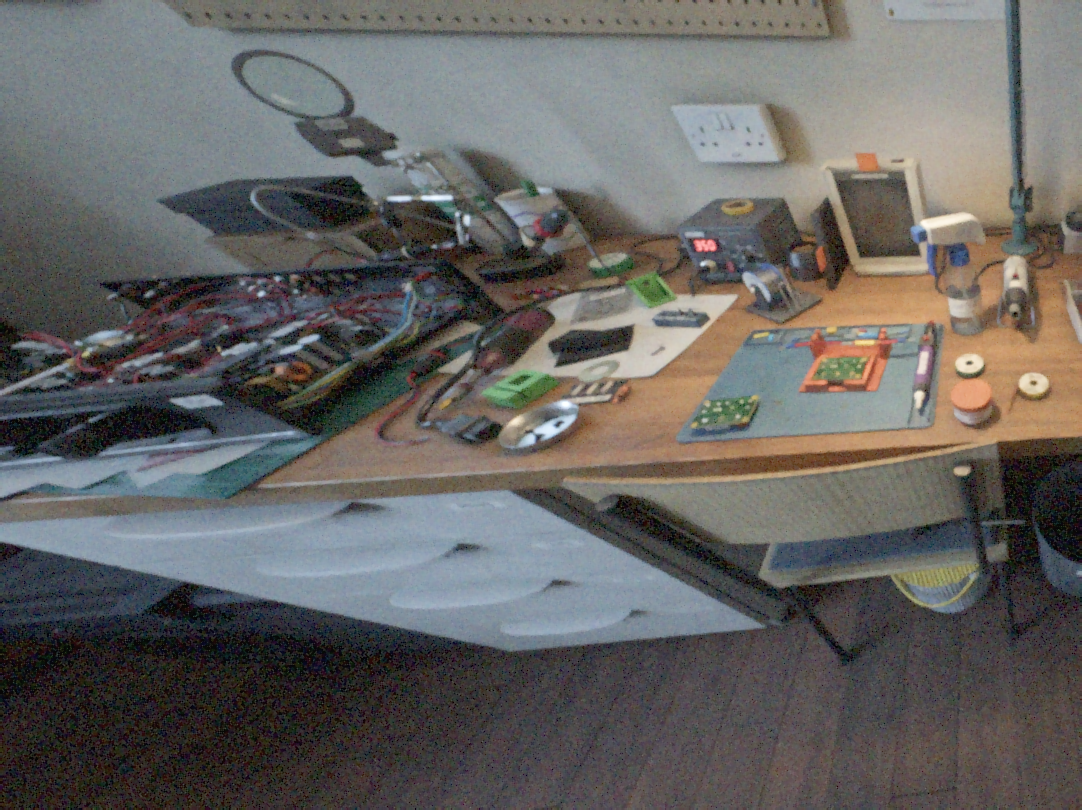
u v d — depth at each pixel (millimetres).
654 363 537
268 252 622
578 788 753
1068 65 697
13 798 734
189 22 557
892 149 766
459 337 568
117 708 828
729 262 668
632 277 704
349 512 449
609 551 572
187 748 785
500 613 702
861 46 655
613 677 877
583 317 605
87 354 459
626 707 840
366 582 574
